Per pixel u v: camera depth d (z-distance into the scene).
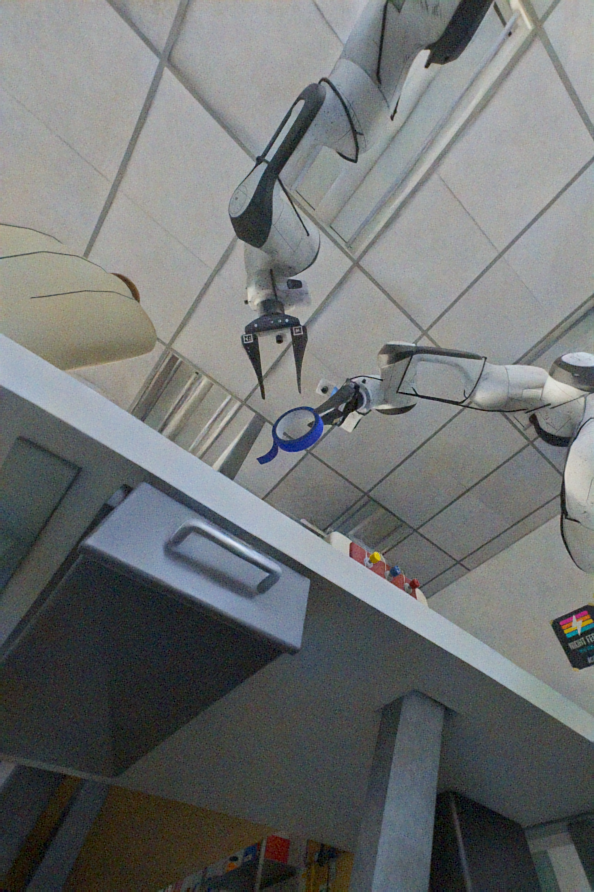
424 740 0.383
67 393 0.233
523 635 2.492
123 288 0.771
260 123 1.674
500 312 2.083
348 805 0.540
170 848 1.113
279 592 0.251
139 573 0.194
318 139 0.546
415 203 1.819
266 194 0.546
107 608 0.215
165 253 1.946
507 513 2.862
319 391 0.796
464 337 2.160
